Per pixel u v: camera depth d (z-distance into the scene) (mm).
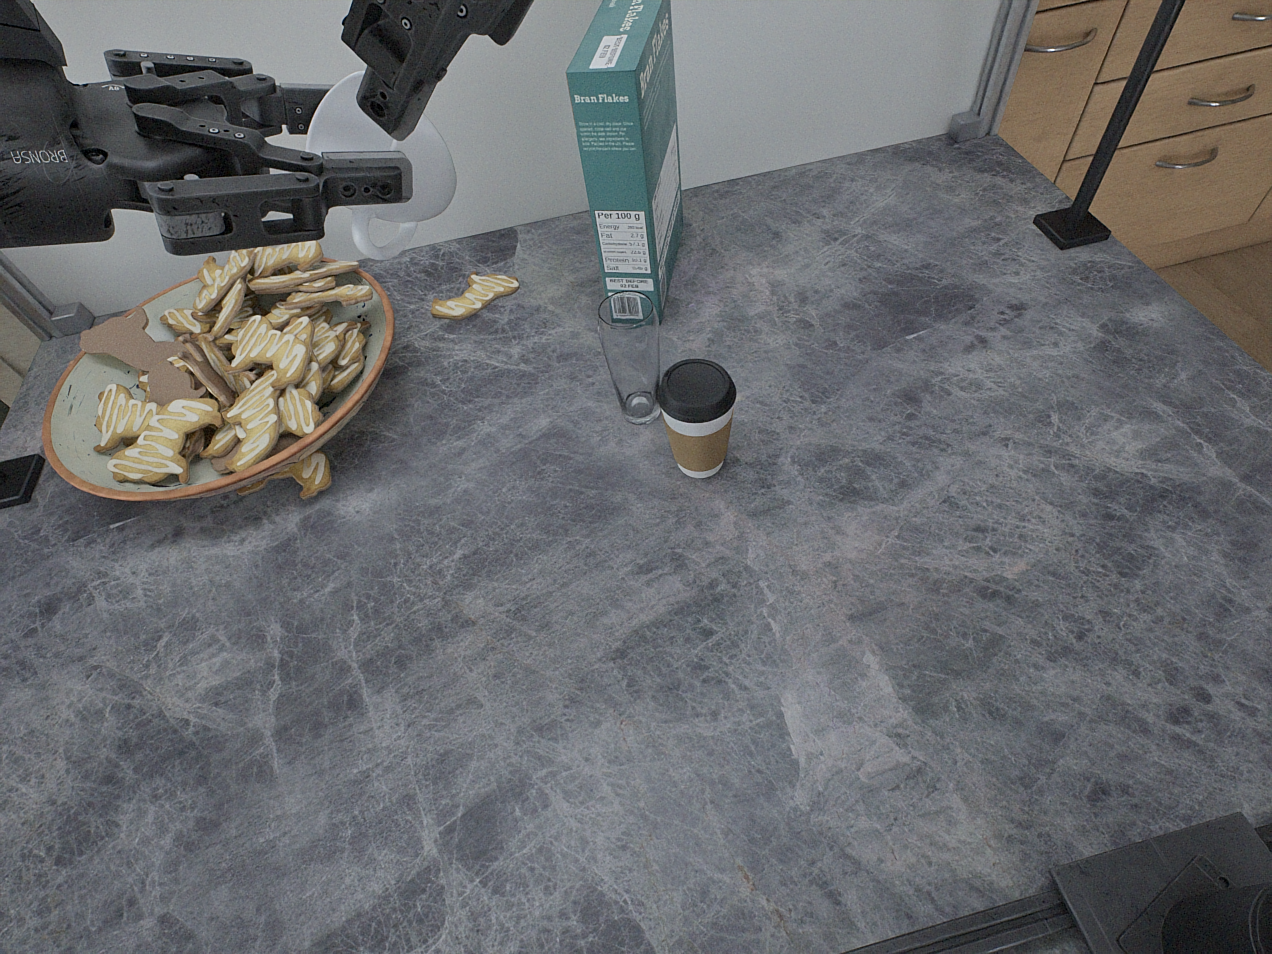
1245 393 643
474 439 695
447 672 548
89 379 720
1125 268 761
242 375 666
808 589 563
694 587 573
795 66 841
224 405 708
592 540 610
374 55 216
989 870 436
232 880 471
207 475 672
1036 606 537
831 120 906
